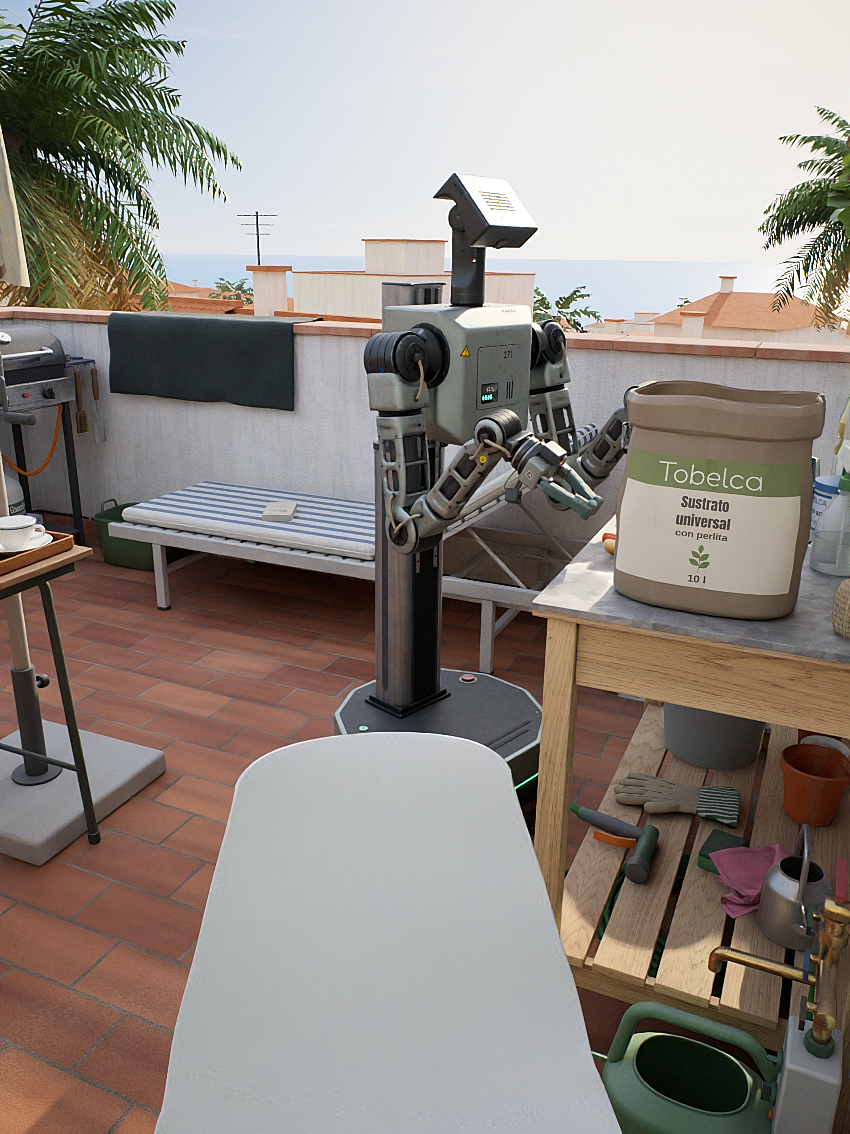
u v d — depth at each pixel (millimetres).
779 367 2977
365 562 3130
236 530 3332
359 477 3752
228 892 941
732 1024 1422
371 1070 997
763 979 1455
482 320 1820
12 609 2154
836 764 1880
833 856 1756
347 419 3696
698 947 1520
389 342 1699
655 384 1349
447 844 995
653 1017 1277
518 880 980
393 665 2194
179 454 4104
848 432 1075
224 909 940
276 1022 978
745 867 1681
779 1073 1173
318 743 984
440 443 2087
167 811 2277
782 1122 1122
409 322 1814
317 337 3644
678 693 1300
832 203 2141
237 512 3503
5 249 1931
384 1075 997
